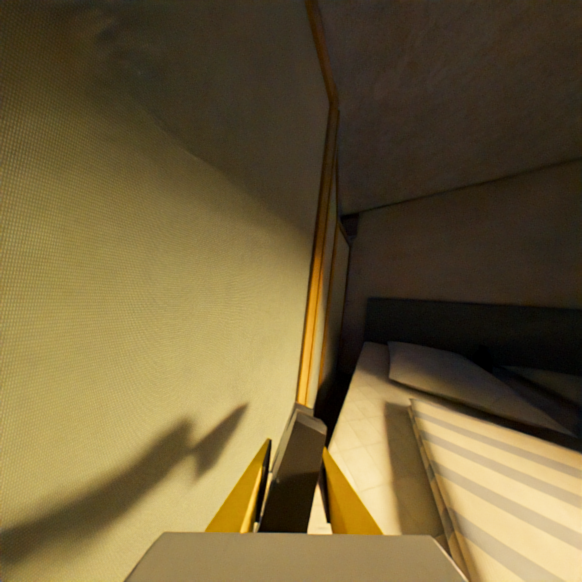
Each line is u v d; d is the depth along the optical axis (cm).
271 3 15.2
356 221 148.5
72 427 7.1
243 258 14.9
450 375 58.0
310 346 30.5
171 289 10.0
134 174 8.1
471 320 96.6
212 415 13.4
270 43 15.5
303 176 23.8
